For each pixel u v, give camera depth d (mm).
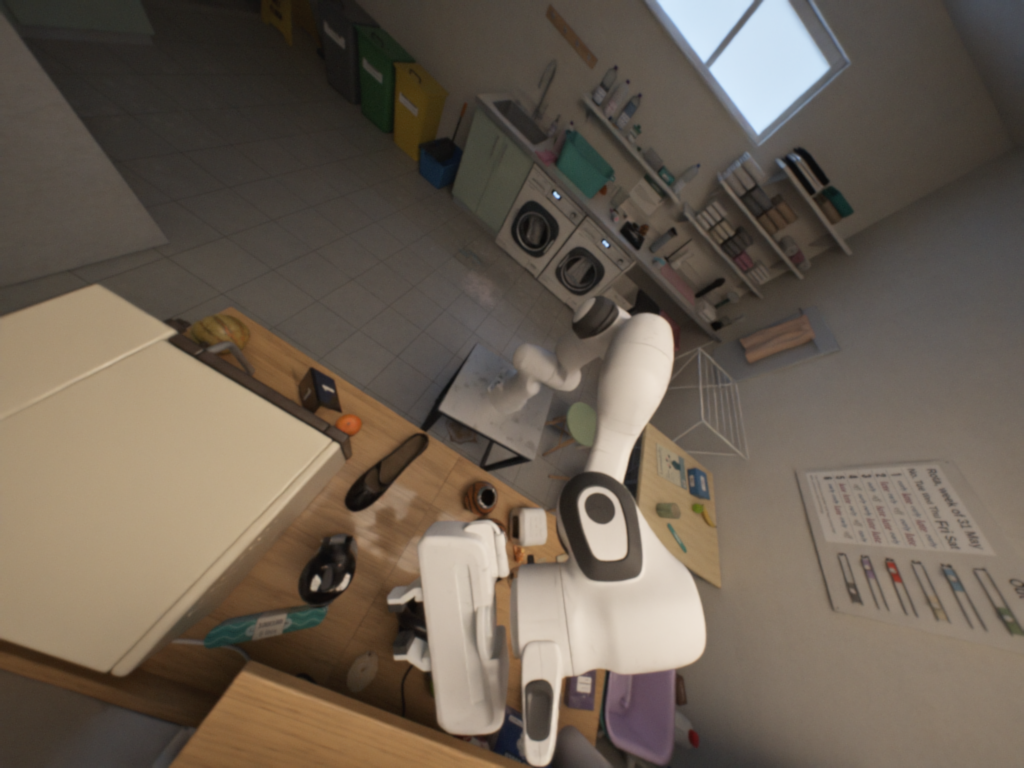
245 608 514
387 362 1734
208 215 1544
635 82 2011
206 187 1599
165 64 1771
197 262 1428
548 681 215
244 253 1561
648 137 2195
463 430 1813
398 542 675
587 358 701
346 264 1861
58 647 284
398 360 1777
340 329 1666
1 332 345
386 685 568
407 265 2123
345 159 2232
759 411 1865
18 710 330
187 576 343
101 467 342
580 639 228
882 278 1750
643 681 1181
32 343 354
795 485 1456
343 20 2091
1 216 953
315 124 2218
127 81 1610
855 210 2035
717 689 1229
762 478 1601
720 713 1179
